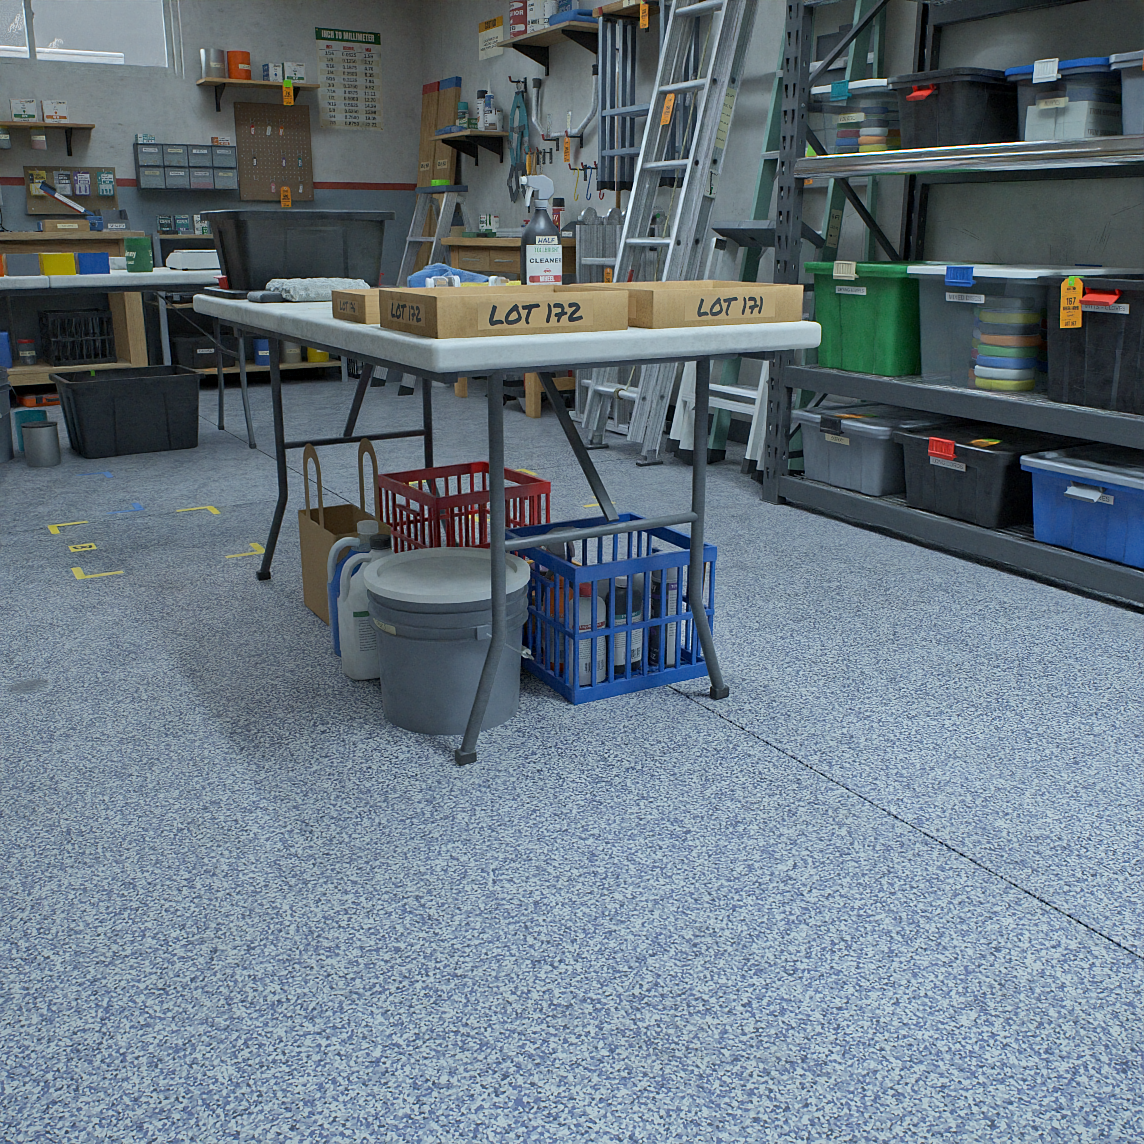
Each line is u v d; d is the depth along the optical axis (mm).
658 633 2337
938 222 3806
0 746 2003
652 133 4500
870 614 2707
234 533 3425
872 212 4008
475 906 1534
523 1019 1312
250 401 6080
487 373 1780
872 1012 1323
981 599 2818
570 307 1729
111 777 1892
